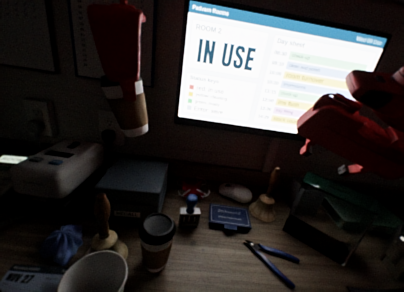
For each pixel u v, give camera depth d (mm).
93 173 522
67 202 430
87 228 423
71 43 518
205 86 477
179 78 469
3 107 583
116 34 192
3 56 514
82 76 539
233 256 414
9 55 513
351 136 308
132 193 415
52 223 421
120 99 294
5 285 295
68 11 478
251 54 450
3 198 444
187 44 439
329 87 484
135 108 310
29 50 510
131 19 193
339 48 448
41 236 389
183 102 492
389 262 438
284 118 514
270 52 449
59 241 359
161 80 560
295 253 445
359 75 262
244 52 448
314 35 437
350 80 268
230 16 419
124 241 408
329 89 486
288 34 435
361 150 315
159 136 630
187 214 444
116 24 189
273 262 415
